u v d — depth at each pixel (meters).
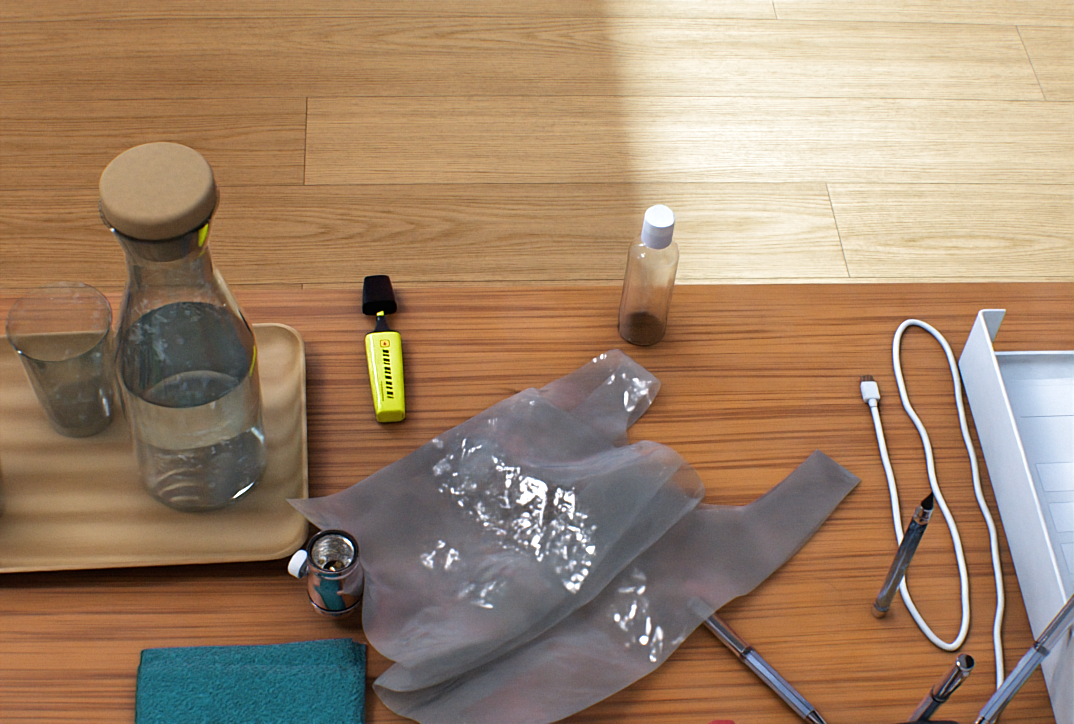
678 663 1.102
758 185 2.669
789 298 1.313
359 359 1.244
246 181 2.596
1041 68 2.913
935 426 1.243
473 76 2.785
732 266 2.553
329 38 2.823
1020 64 2.915
